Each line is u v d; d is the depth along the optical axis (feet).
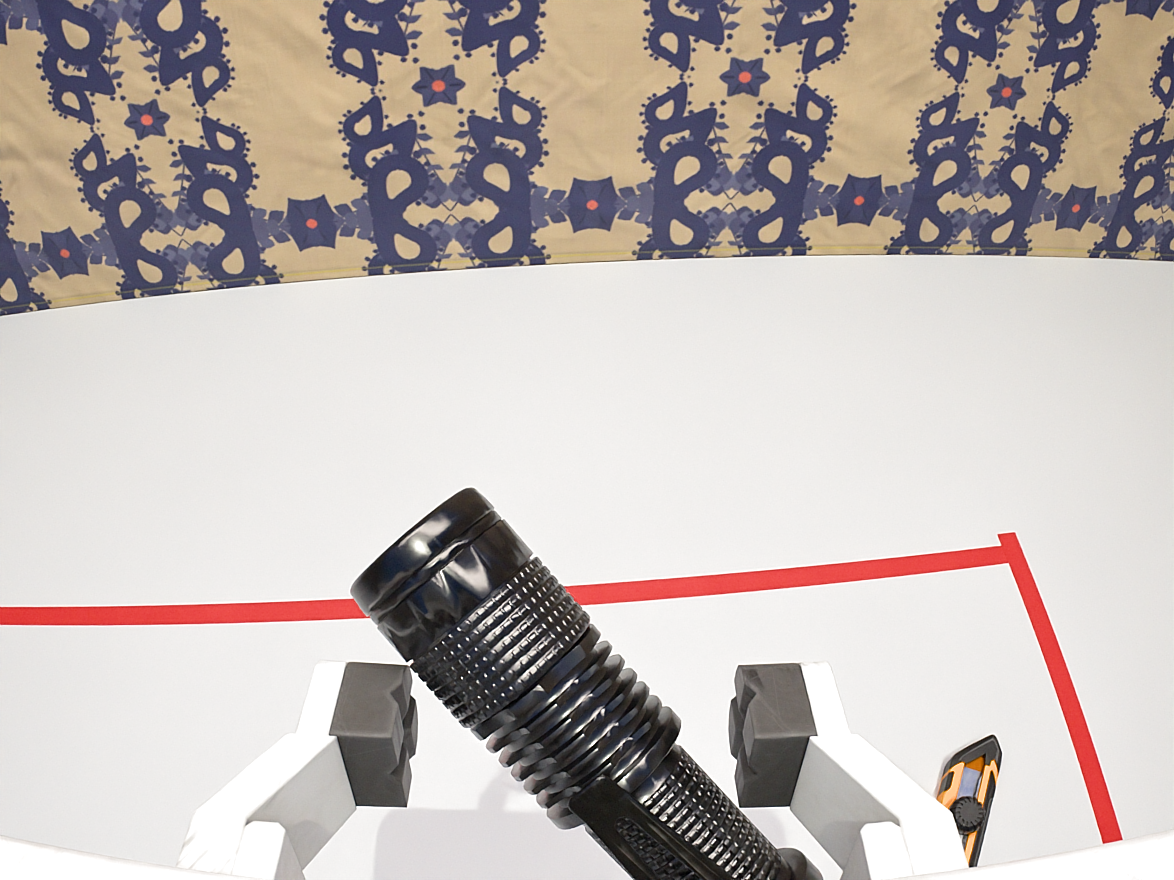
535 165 2.119
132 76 1.804
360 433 1.951
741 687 0.451
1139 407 2.024
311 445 1.928
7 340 2.176
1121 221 2.340
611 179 2.166
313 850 0.414
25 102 1.795
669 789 0.429
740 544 1.763
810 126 2.086
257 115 1.933
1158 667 1.545
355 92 1.924
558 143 2.079
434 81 1.927
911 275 2.339
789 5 1.843
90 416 1.985
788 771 0.427
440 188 2.142
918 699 1.533
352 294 2.264
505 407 2.003
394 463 1.896
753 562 1.735
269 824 0.359
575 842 1.374
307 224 2.176
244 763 1.447
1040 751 1.449
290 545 1.754
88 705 1.499
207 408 2.001
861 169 2.187
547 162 2.115
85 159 1.942
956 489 1.853
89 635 1.598
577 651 0.433
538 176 2.143
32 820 1.337
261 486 1.851
